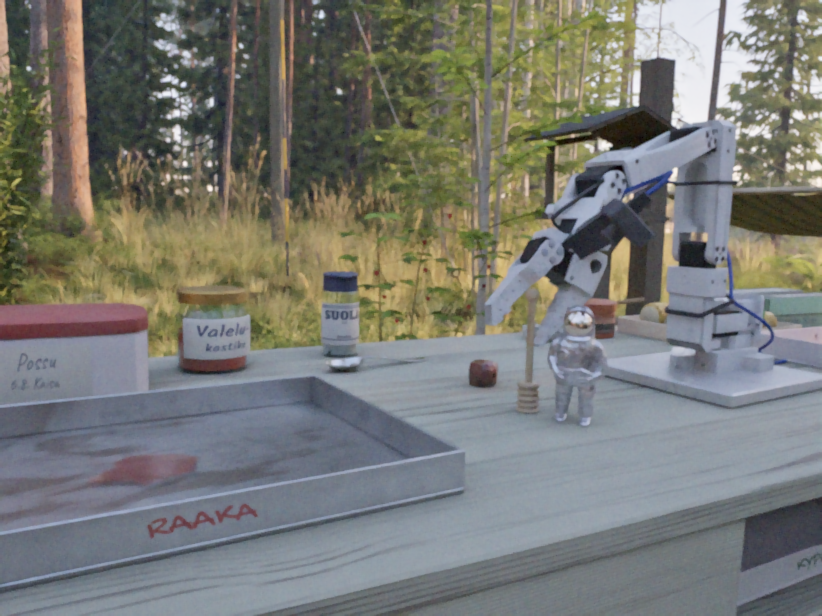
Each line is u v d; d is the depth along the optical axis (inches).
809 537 27.57
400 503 16.18
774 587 23.60
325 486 15.12
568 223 24.80
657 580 16.55
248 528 14.32
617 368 29.90
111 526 12.92
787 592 23.66
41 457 18.46
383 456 19.18
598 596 15.68
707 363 29.32
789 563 23.85
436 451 17.90
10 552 12.10
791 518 29.37
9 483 16.63
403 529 15.03
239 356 29.74
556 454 20.11
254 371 30.09
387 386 27.90
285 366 31.24
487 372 27.88
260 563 13.40
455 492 16.96
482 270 102.41
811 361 33.63
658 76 106.74
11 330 22.94
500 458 19.75
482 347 36.98
